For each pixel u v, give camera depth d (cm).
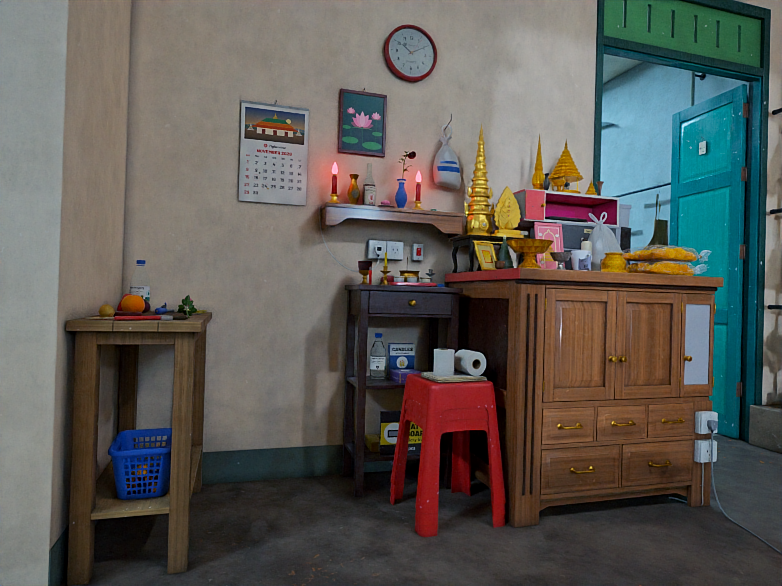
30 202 138.5
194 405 217.8
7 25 137.0
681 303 216.0
